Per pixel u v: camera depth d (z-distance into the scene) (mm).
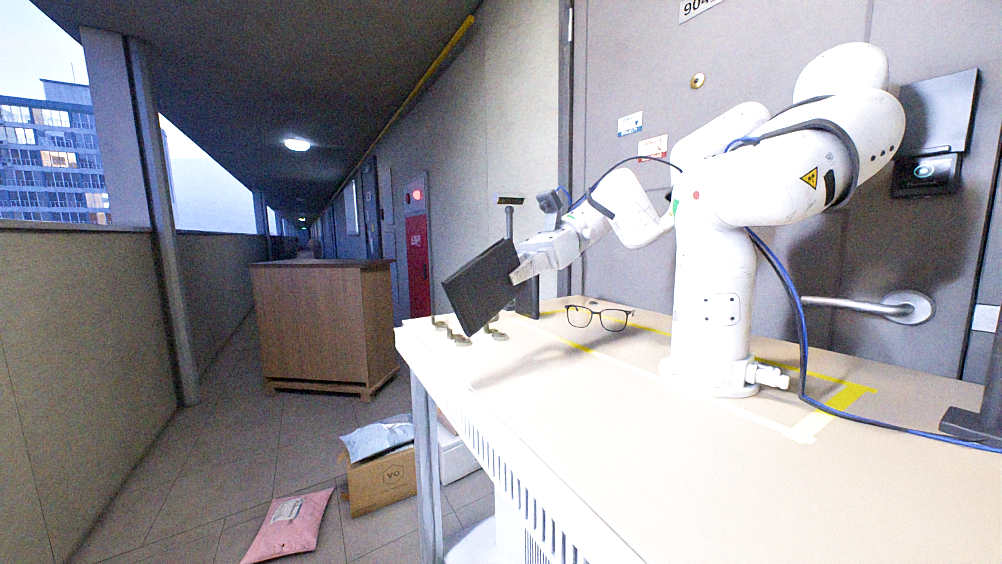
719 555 215
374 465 1303
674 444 328
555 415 384
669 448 322
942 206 519
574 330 715
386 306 2401
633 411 390
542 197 553
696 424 361
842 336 633
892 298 568
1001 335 315
